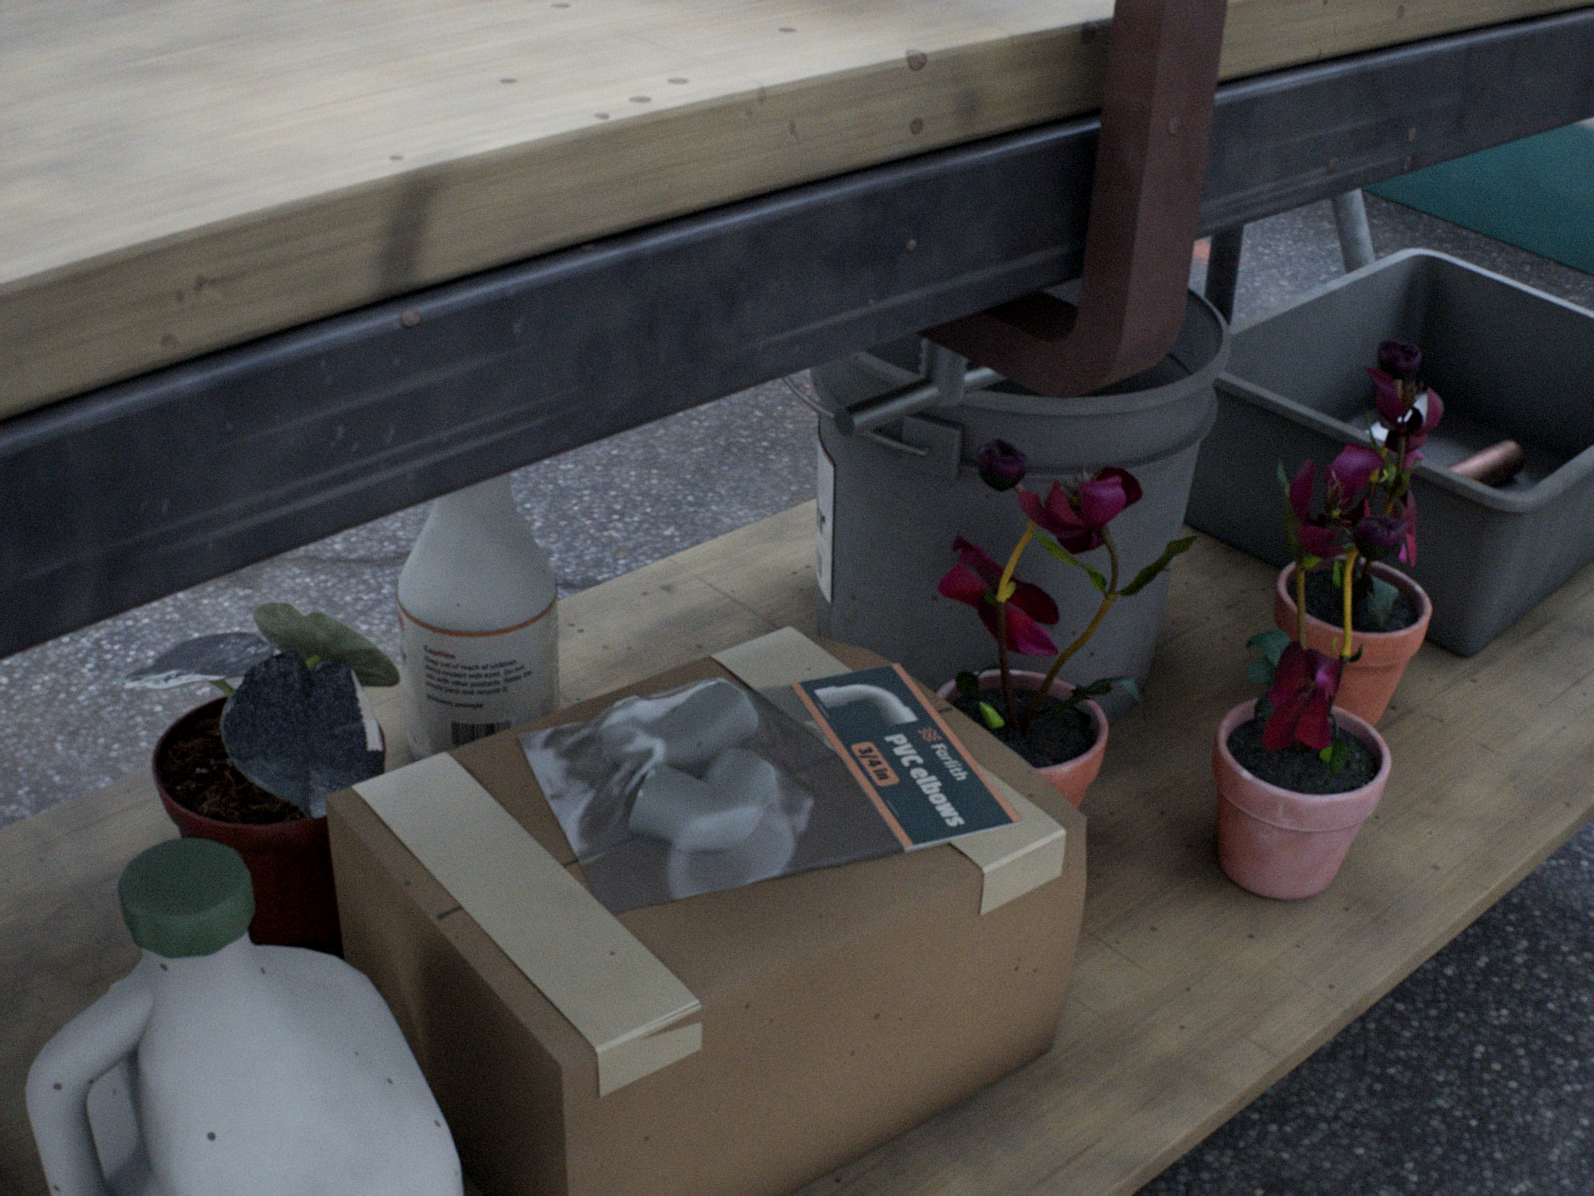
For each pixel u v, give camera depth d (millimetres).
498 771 887
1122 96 377
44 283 254
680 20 362
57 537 268
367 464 303
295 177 284
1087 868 1089
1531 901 1502
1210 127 388
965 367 454
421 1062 867
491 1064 794
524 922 800
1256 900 1073
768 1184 860
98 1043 645
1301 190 454
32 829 1051
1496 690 1264
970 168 370
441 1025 828
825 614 1214
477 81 325
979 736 932
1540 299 1511
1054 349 413
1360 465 1005
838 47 352
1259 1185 1244
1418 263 1569
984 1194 884
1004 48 368
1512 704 1251
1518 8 499
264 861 942
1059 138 385
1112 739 1194
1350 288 1500
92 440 266
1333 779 1042
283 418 288
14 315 252
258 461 288
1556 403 1528
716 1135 817
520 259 315
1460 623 1282
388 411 301
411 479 310
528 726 917
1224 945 1040
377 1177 664
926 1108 913
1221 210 434
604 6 369
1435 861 1109
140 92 317
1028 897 882
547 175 307
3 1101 877
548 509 1925
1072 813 891
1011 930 885
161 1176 657
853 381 1099
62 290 256
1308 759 1054
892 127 357
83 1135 662
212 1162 640
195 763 965
